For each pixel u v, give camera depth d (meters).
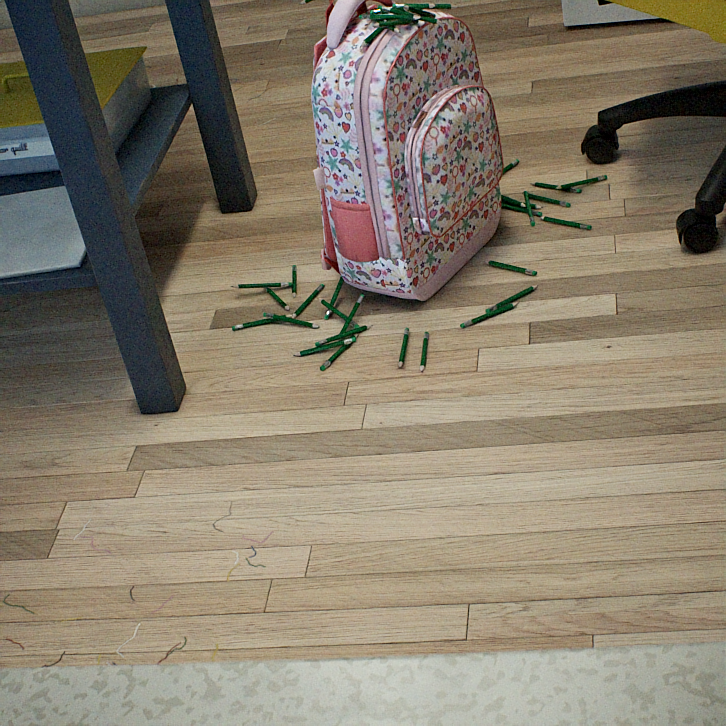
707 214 2.094
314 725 0.321
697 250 2.128
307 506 1.811
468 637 1.569
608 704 0.310
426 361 2.030
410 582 1.659
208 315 2.251
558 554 1.651
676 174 2.347
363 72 1.969
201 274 2.367
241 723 0.326
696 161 2.371
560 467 1.781
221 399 2.048
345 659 0.337
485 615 1.593
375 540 1.732
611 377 1.916
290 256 2.360
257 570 1.727
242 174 2.483
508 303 2.116
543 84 2.741
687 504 1.679
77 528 1.862
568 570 1.626
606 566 1.619
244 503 1.840
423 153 2.008
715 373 1.880
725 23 2.008
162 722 0.330
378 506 1.785
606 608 1.566
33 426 2.082
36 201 2.140
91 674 0.348
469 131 2.076
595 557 1.635
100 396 2.115
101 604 1.728
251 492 1.857
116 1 3.580
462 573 1.655
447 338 2.069
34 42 1.721
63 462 1.992
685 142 2.435
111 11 3.598
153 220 2.568
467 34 2.098
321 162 2.082
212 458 1.934
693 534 1.635
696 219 2.108
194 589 1.719
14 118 2.202
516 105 2.683
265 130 2.803
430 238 2.130
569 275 2.149
